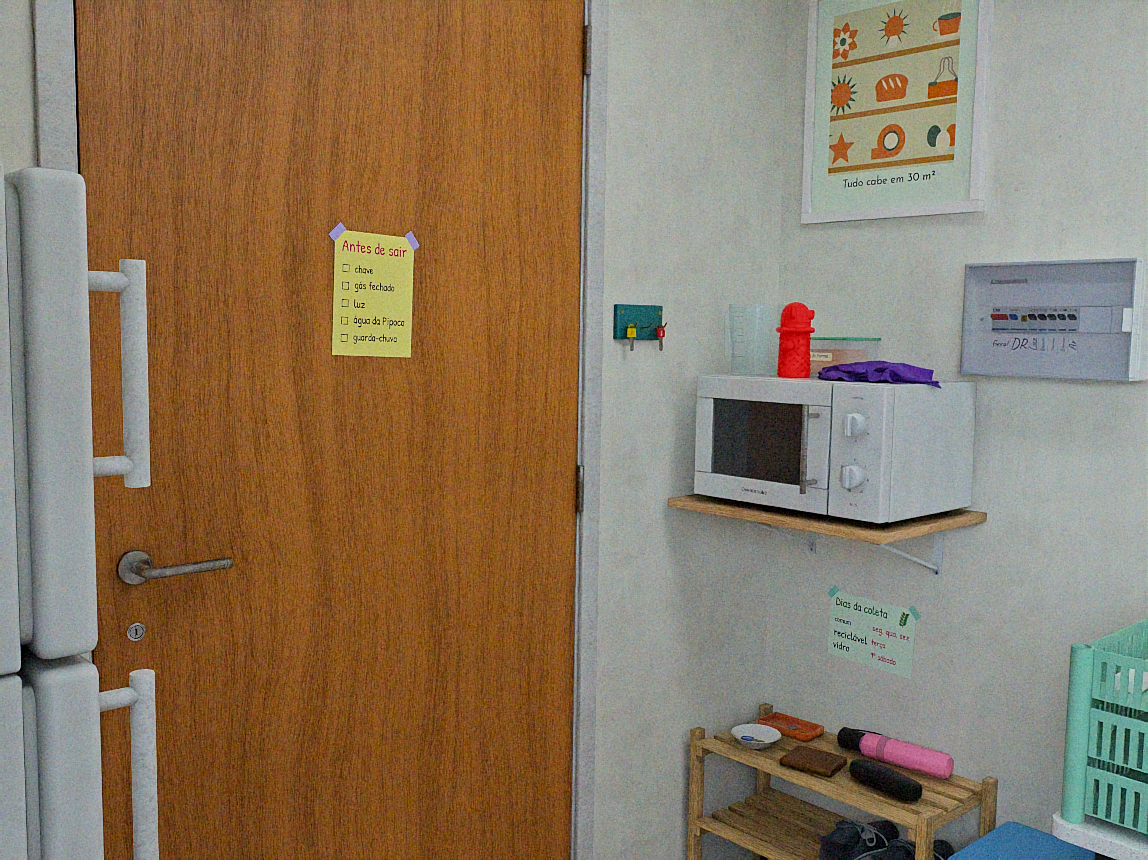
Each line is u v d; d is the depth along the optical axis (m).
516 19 1.944
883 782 2.105
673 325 2.283
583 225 2.092
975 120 2.118
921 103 2.210
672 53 2.215
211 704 1.662
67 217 0.898
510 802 2.088
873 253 2.322
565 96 2.035
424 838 1.957
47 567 0.910
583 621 2.164
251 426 1.669
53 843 0.933
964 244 2.169
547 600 2.109
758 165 2.426
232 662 1.680
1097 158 1.971
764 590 2.569
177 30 1.544
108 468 0.972
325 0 1.693
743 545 2.502
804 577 2.500
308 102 1.688
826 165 2.385
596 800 2.246
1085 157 1.987
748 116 2.389
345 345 1.765
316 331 1.729
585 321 2.104
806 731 2.432
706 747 2.356
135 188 1.523
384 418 1.827
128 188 1.517
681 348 2.306
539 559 2.087
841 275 2.383
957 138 2.156
